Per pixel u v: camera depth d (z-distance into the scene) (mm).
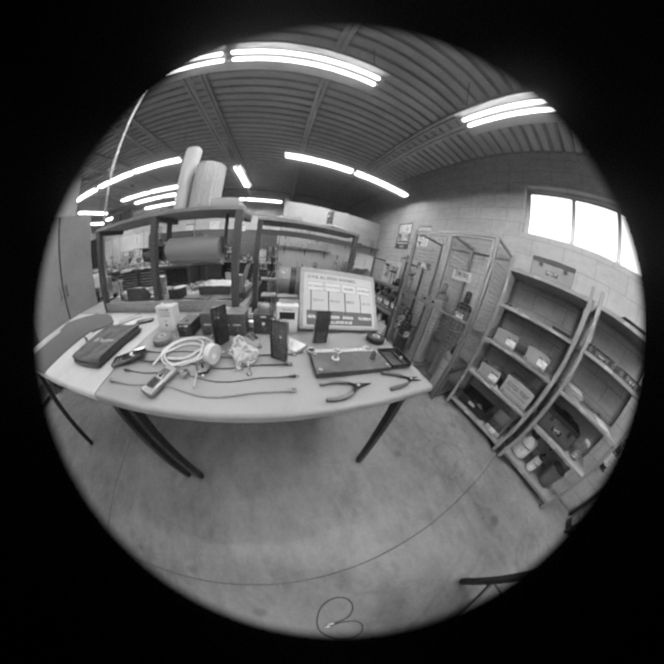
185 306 707
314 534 483
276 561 283
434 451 1083
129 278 1947
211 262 819
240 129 1175
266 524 476
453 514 545
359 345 772
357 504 691
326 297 857
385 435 1234
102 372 181
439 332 2140
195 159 406
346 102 843
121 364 251
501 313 1397
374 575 249
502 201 1070
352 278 933
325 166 1933
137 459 379
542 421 636
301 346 654
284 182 3719
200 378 375
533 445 648
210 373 410
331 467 923
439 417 1461
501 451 905
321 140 1749
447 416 1476
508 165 748
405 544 419
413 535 468
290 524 514
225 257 4968
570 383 500
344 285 907
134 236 2737
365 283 963
